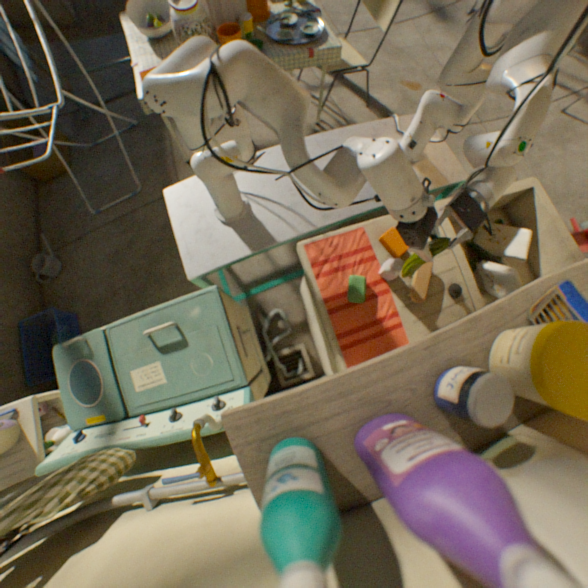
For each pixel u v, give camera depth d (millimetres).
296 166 404
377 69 2077
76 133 1978
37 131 1843
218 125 537
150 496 468
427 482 168
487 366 355
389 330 820
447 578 198
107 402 815
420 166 973
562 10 375
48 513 397
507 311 370
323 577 132
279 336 1629
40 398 837
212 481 477
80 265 1739
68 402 811
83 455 663
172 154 1893
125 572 322
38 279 1568
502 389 254
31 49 2147
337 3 2268
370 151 366
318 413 348
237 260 925
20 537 387
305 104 357
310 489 202
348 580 218
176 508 450
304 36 1199
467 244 1084
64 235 1787
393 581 206
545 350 251
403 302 836
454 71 584
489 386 255
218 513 406
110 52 2158
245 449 339
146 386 833
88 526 464
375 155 352
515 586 115
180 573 287
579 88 2035
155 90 333
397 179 367
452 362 357
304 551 143
